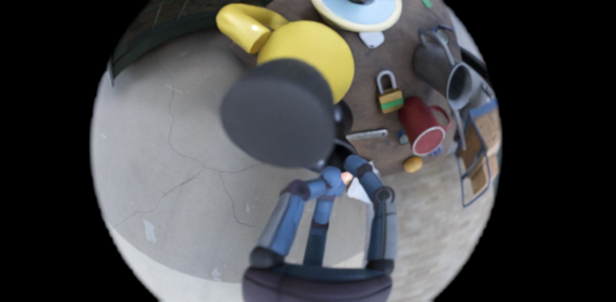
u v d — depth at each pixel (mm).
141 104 74
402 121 202
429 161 300
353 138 306
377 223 59
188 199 116
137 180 61
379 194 73
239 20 51
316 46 57
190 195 120
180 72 128
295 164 59
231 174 180
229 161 183
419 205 1086
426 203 1014
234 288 97
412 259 663
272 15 102
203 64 165
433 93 148
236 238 149
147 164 79
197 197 127
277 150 53
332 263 331
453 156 920
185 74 136
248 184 199
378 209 66
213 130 171
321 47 58
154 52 74
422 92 162
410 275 493
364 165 105
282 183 263
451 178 830
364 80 197
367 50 152
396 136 273
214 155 165
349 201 596
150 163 83
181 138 127
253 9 69
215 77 186
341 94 87
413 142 162
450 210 622
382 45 134
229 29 54
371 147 328
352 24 61
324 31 60
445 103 143
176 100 124
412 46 108
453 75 69
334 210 430
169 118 114
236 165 191
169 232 76
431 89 145
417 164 288
